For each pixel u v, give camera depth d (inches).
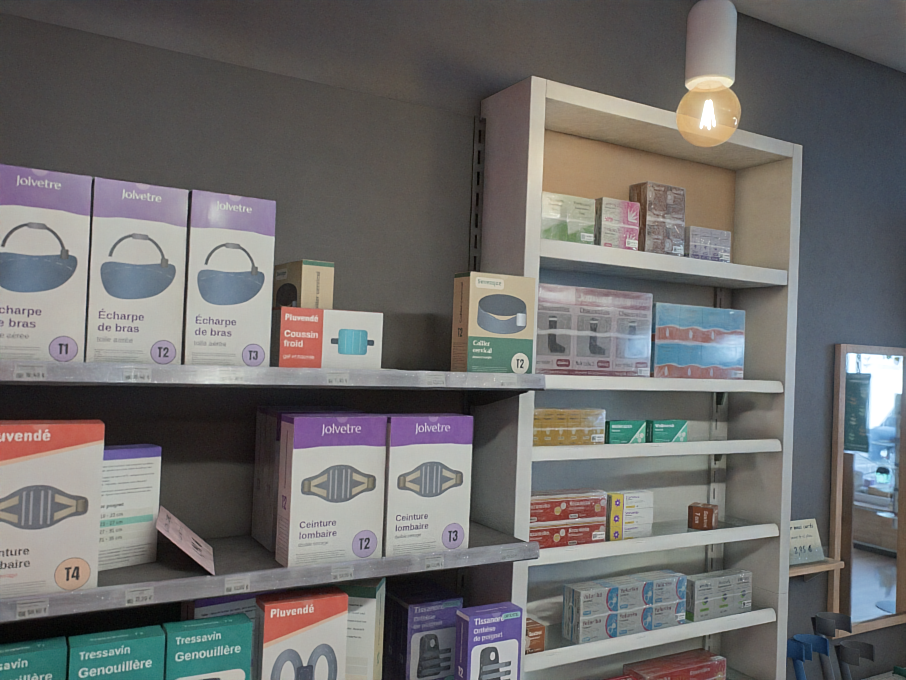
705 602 79.88
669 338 76.95
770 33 94.49
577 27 79.75
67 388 55.64
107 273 47.07
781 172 85.17
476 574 71.14
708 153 83.60
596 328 72.16
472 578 71.71
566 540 70.55
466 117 72.00
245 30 62.86
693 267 76.88
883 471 105.77
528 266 66.78
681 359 77.83
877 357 104.95
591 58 80.69
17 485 44.61
